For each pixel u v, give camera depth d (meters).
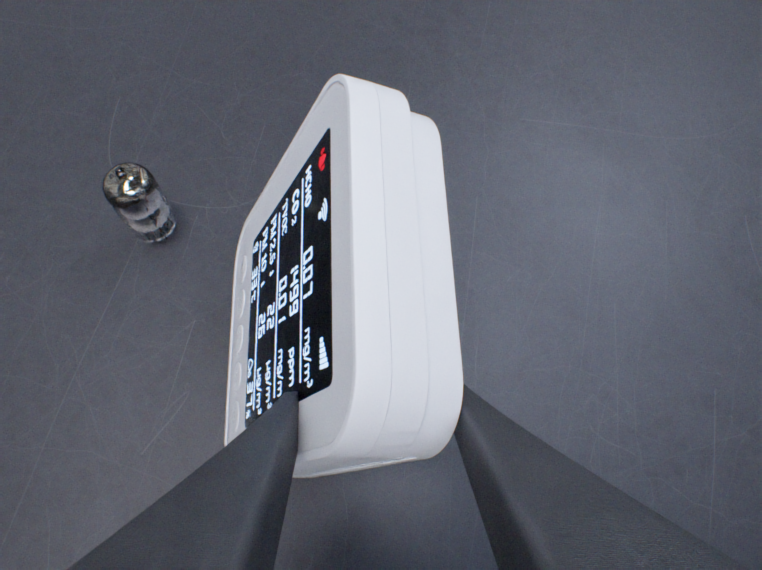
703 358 0.259
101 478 0.224
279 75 0.305
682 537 0.076
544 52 0.322
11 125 0.283
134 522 0.085
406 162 0.137
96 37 0.307
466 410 0.127
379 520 0.225
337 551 0.220
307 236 0.153
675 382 0.254
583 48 0.325
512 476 0.095
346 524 0.224
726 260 0.279
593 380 0.252
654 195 0.291
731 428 0.247
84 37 0.307
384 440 0.118
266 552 0.092
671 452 0.242
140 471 0.226
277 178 0.191
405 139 0.139
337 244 0.131
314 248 0.146
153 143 0.284
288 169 0.180
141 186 0.223
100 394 0.237
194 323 0.251
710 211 0.289
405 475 0.232
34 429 0.230
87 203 0.269
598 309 0.265
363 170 0.130
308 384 0.136
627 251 0.277
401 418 0.116
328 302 0.132
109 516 0.219
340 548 0.220
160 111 0.291
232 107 0.295
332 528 0.223
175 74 0.301
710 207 0.290
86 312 0.249
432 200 0.144
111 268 0.258
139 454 0.229
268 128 0.291
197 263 0.261
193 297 0.255
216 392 0.240
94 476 0.224
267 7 0.322
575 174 0.292
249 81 0.302
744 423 0.249
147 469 0.227
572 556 0.073
